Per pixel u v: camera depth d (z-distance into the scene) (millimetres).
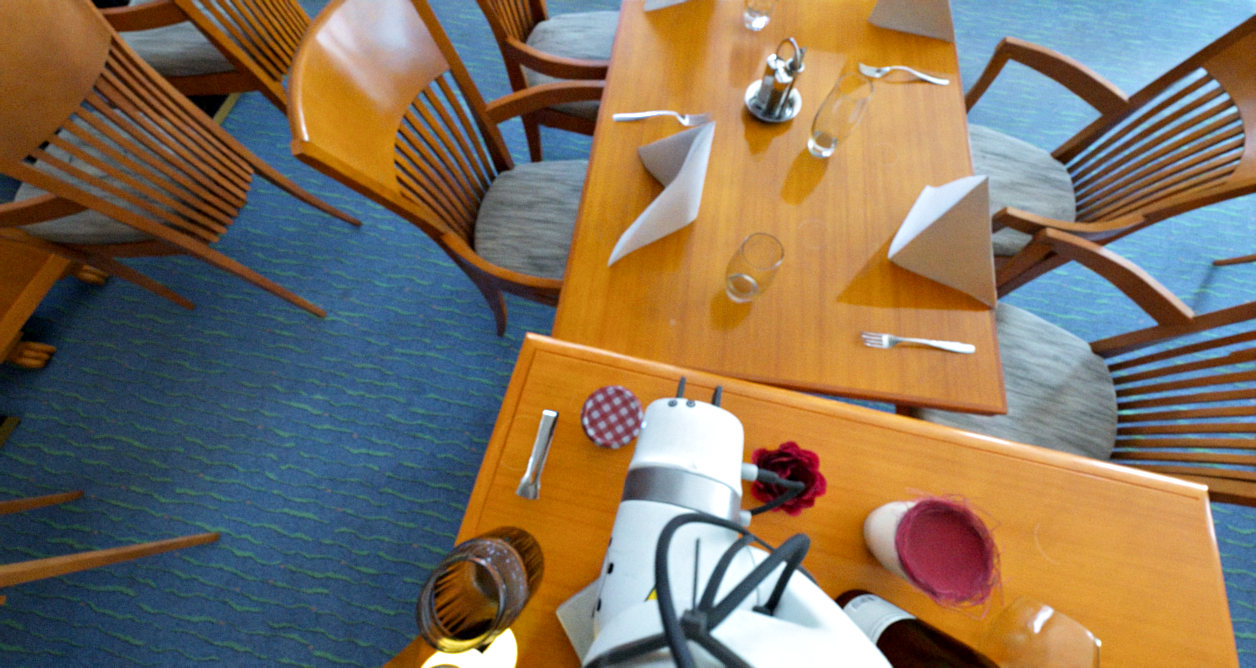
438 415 1356
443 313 1467
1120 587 455
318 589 1198
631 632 129
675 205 641
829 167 765
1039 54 997
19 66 698
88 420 1336
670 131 786
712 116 799
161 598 1185
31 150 763
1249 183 736
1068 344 943
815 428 503
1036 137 1750
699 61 843
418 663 429
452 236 831
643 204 735
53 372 1382
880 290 689
